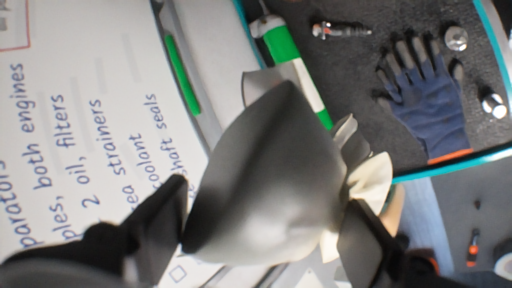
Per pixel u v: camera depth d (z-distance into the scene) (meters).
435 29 0.330
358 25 0.396
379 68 0.390
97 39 0.242
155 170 0.259
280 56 0.429
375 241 0.064
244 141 0.069
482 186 0.401
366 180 0.108
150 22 0.322
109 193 0.199
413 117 0.363
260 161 0.060
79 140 0.191
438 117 0.336
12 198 0.111
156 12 0.332
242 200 0.056
